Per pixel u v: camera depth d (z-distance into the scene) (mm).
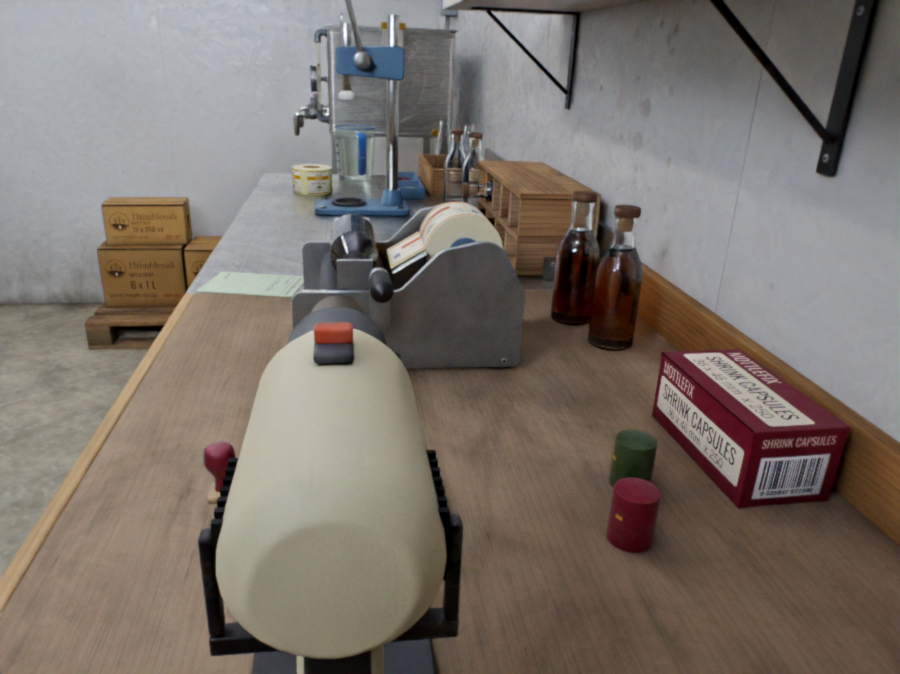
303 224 1520
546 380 826
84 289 3585
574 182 1288
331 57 2163
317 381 262
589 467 652
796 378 687
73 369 2877
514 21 1856
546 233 1197
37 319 3376
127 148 3359
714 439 630
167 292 3212
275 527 201
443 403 761
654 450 603
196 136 3382
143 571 501
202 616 463
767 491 598
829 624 478
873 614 489
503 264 788
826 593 507
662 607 487
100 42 3174
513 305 809
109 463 628
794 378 687
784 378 700
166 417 709
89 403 2611
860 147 621
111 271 3137
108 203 3089
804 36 693
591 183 1300
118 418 706
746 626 474
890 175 588
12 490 2090
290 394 258
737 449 596
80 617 458
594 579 511
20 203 3386
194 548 526
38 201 3394
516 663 437
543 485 622
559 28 1474
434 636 252
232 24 3221
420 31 2164
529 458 663
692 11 914
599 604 488
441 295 792
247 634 242
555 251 1211
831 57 656
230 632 242
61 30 3135
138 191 3441
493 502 595
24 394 2658
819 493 610
